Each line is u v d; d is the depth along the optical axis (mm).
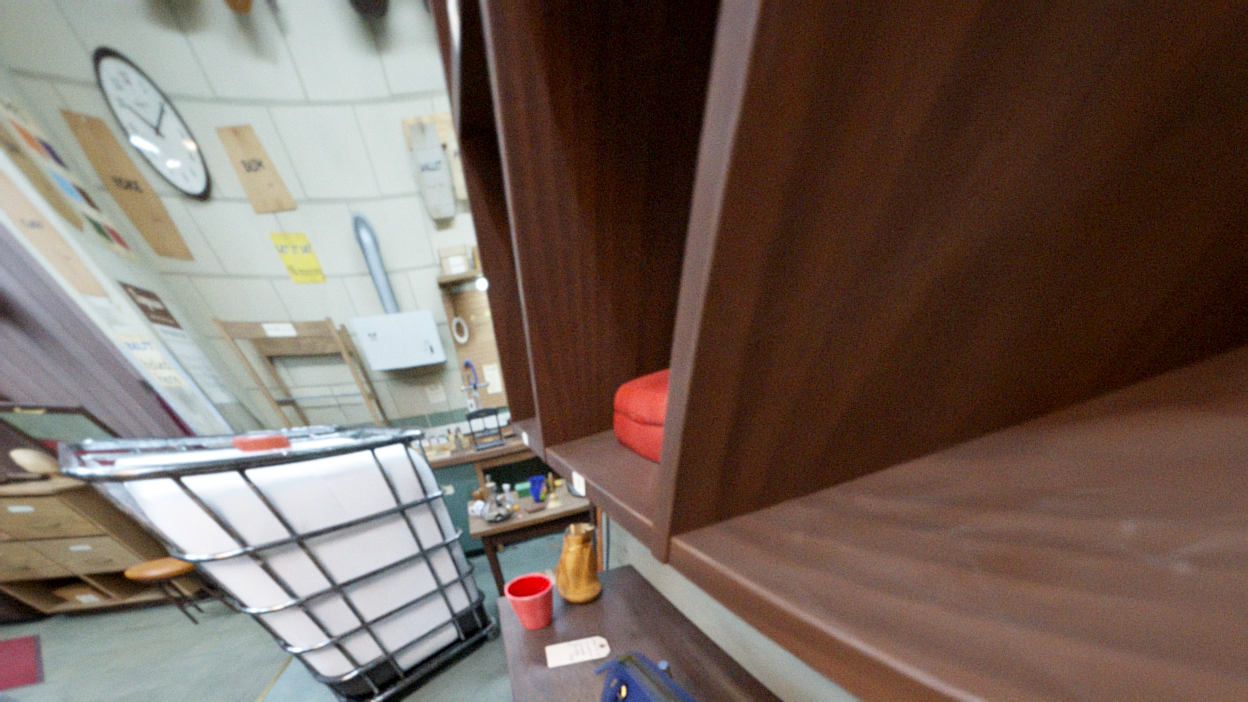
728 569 115
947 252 114
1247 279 141
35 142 2278
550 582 693
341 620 1560
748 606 109
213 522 1227
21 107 2314
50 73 2363
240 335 2513
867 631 84
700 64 275
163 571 2813
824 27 89
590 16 258
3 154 2097
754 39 87
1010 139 106
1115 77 107
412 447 3260
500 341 524
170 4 2305
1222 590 80
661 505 142
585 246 296
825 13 88
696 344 108
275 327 2507
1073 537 97
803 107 93
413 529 1608
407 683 1883
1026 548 97
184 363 2475
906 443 145
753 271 103
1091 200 118
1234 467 107
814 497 144
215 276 2671
